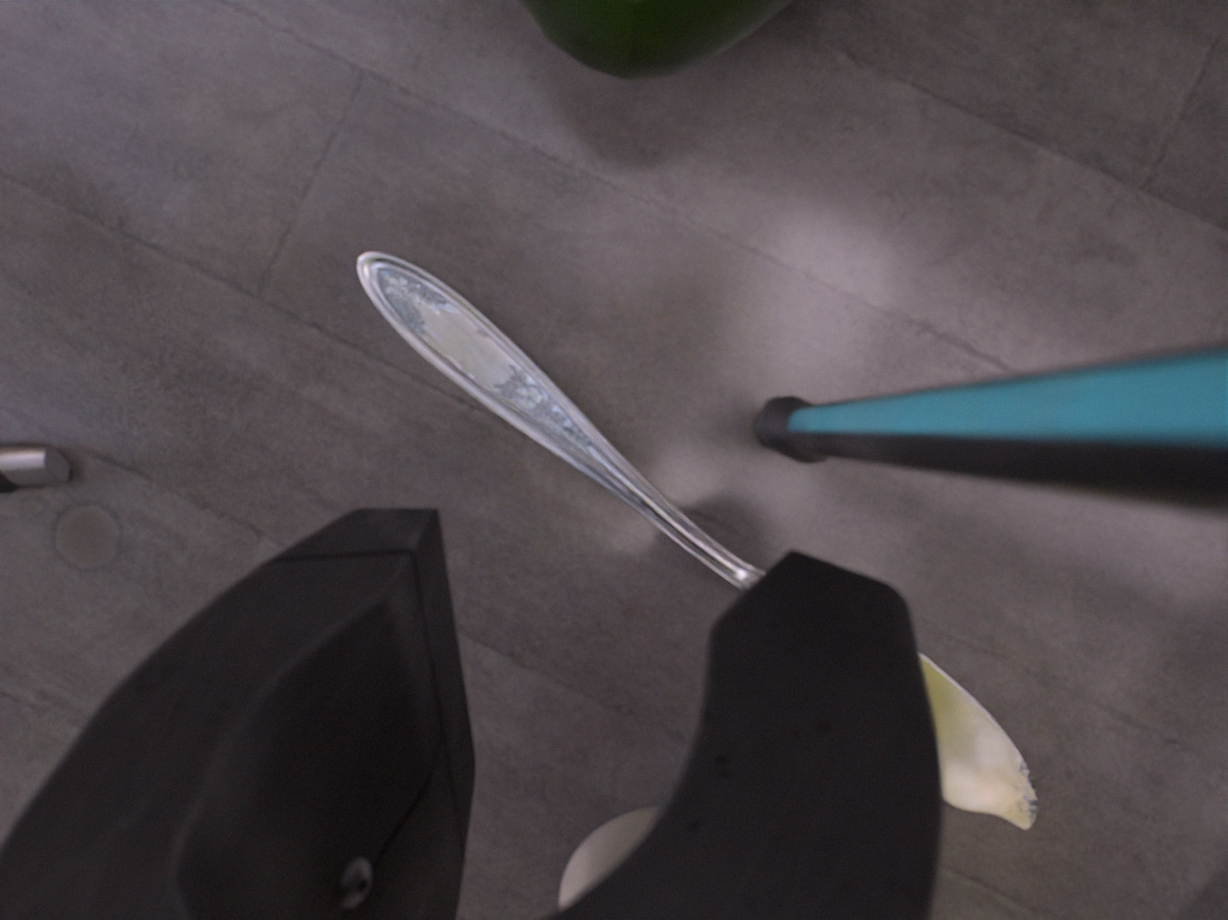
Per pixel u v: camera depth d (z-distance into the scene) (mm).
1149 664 214
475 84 217
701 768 100
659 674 218
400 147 218
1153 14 211
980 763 214
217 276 220
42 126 220
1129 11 211
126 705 109
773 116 215
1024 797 214
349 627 123
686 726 218
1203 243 212
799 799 97
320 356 219
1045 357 214
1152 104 212
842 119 214
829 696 112
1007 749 214
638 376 217
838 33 214
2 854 94
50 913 89
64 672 223
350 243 218
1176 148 212
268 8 218
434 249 218
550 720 219
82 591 222
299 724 118
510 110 217
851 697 112
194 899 95
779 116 214
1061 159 213
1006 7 212
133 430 221
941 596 215
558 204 217
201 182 219
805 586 133
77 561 222
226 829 104
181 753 103
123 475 221
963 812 216
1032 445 62
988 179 213
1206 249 212
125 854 93
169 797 98
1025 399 64
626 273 216
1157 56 211
